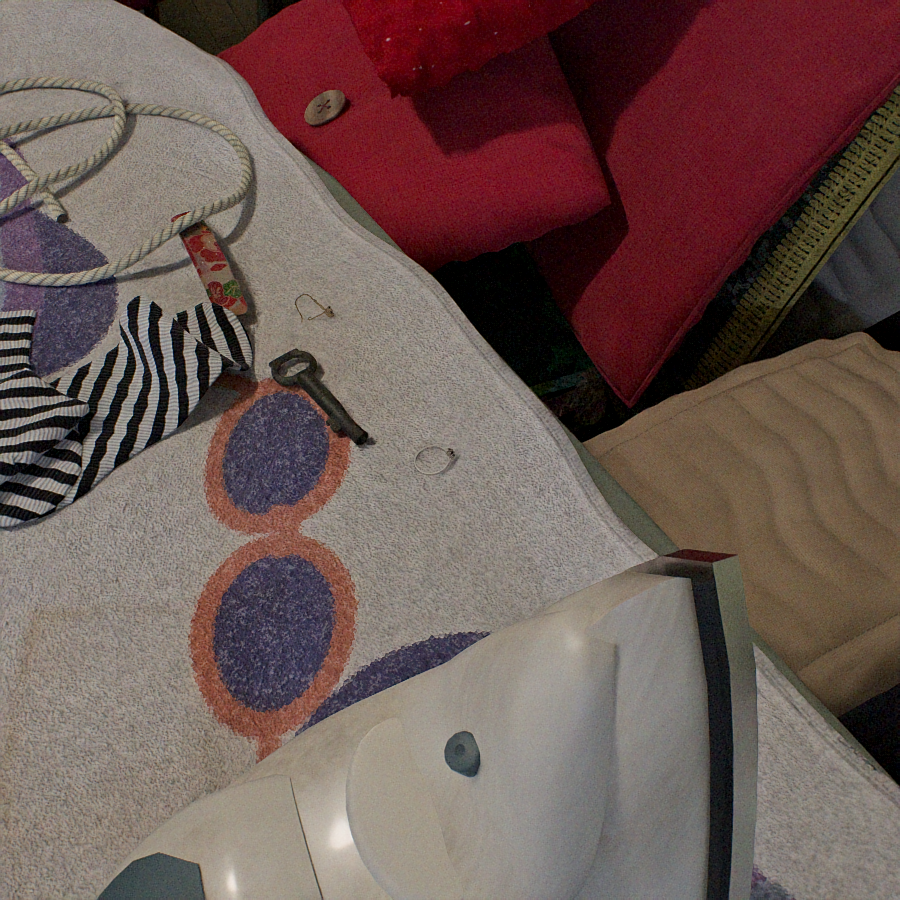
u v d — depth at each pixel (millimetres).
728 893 206
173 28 2599
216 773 437
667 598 174
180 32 2587
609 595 182
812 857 417
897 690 964
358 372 589
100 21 833
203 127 743
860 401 755
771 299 887
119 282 636
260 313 619
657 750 182
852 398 759
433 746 213
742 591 177
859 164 797
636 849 193
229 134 724
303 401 574
